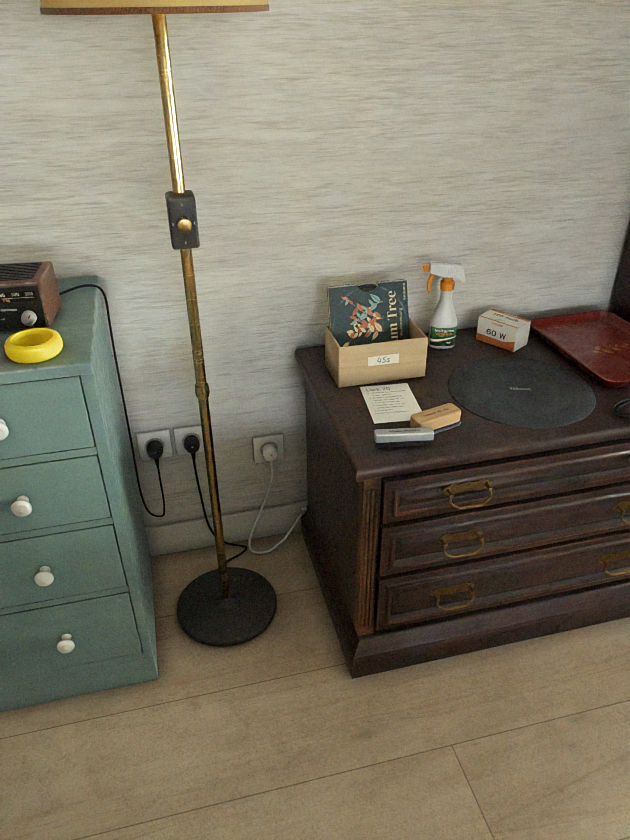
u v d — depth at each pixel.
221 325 1.539
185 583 1.752
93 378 1.088
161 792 1.291
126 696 1.470
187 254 1.178
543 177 1.540
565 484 1.356
